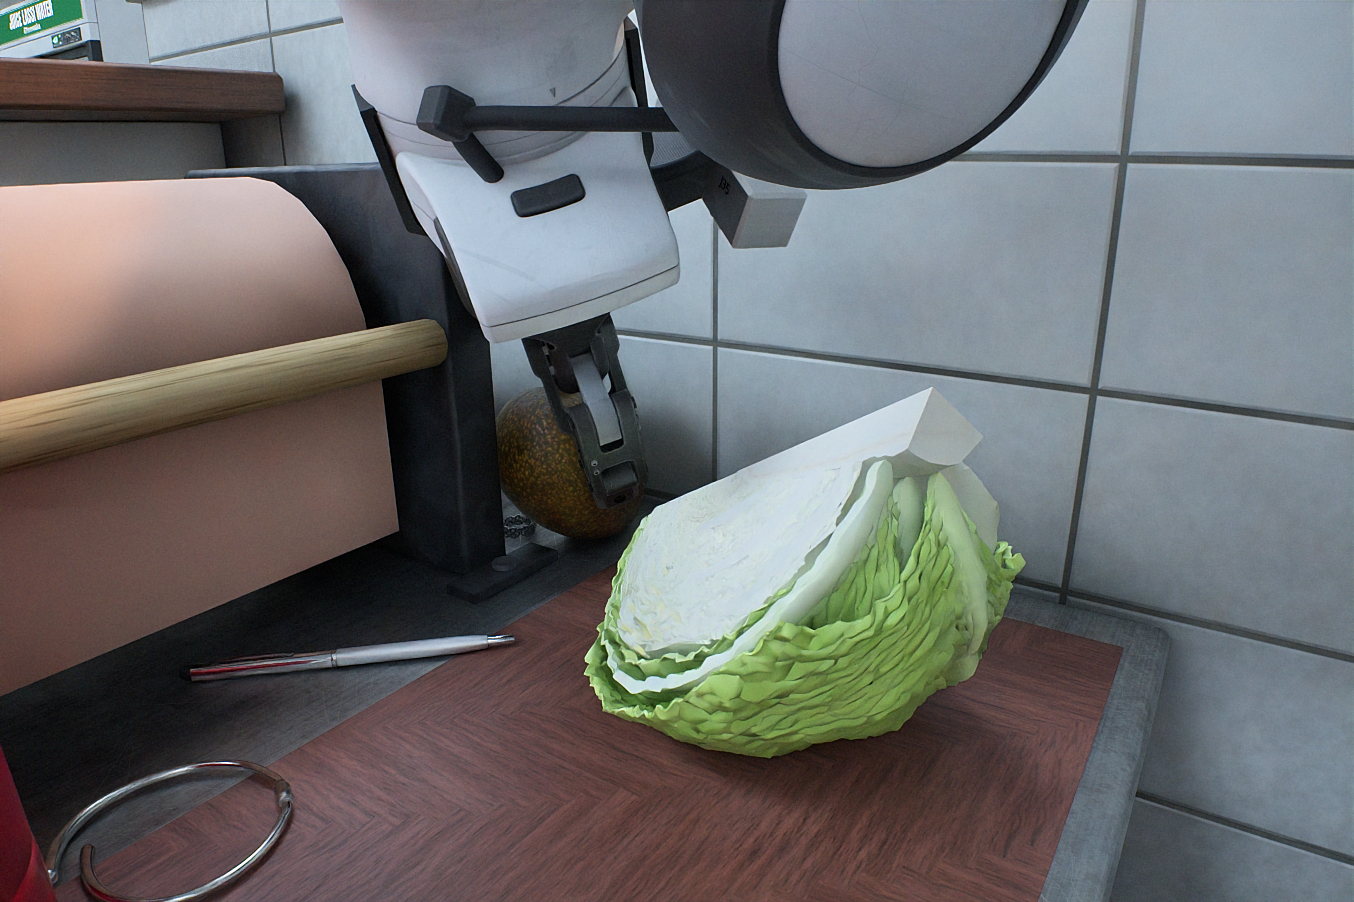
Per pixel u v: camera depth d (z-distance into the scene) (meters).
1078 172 0.359
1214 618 0.375
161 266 0.327
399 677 0.345
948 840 0.257
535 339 0.361
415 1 0.216
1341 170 0.307
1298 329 0.329
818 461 0.265
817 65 0.161
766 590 0.238
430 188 0.255
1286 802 0.376
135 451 0.302
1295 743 0.368
